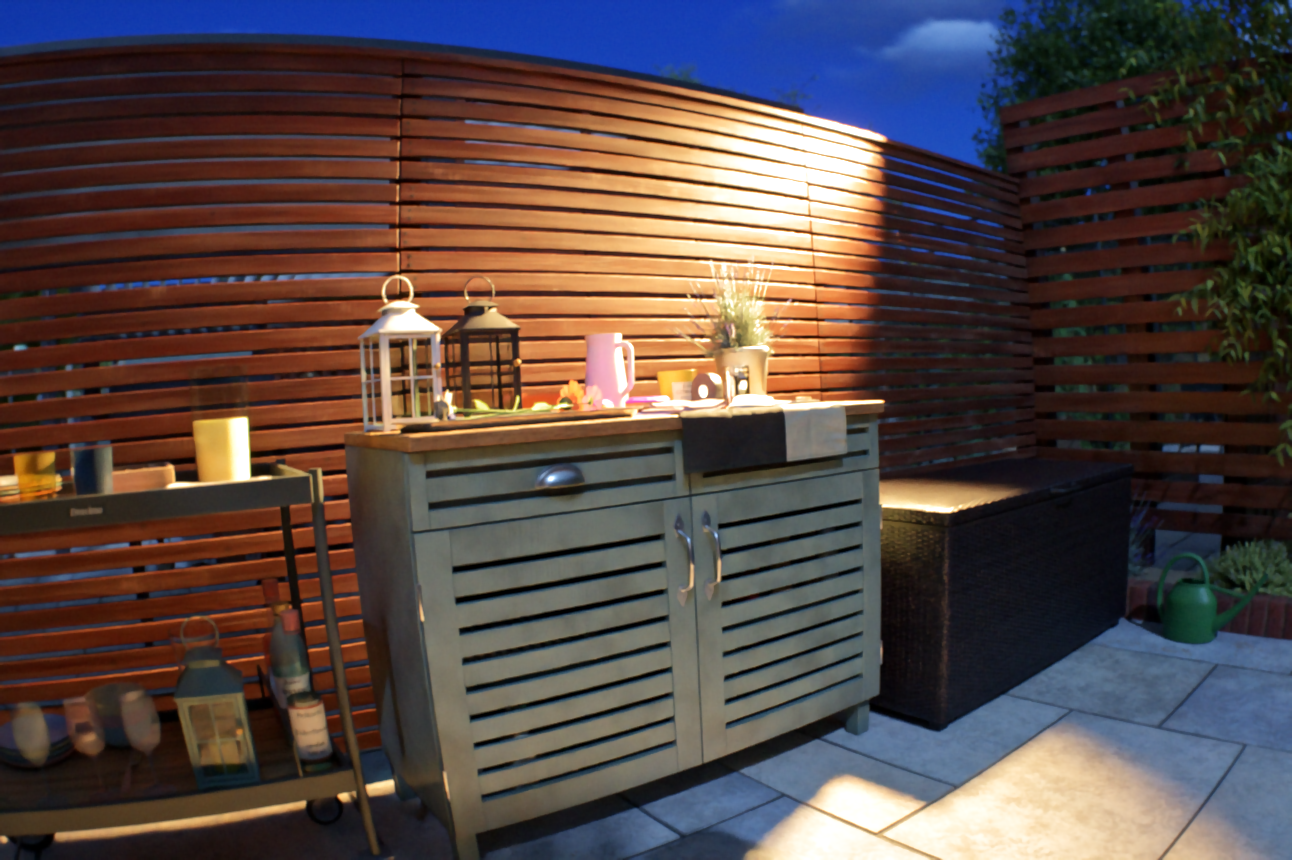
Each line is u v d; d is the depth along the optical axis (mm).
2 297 20073
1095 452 3218
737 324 2191
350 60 1748
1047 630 2285
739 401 1953
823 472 1899
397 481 1401
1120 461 3116
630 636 1614
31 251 1333
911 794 1690
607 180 2176
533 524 1486
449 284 1939
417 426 1427
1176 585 2424
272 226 2916
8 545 1325
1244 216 2339
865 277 2772
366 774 1896
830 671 1945
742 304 2216
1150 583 2705
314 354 1754
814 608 1903
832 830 1573
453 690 1398
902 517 2054
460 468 1423
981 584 2043
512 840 1593
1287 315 2401
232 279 7483
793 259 2576
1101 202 3049
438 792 1436
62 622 1401
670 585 1661
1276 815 1205
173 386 2995
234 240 1625
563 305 2120
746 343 2174
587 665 1596
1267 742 1526
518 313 2048
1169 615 2421
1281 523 2486
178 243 1547
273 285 1689
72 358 1416
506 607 1461
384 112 1812
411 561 1376
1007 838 1428
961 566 1986
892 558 2100
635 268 2244
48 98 1309
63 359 1403
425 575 1368
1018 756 1792
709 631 1721
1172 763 1573
